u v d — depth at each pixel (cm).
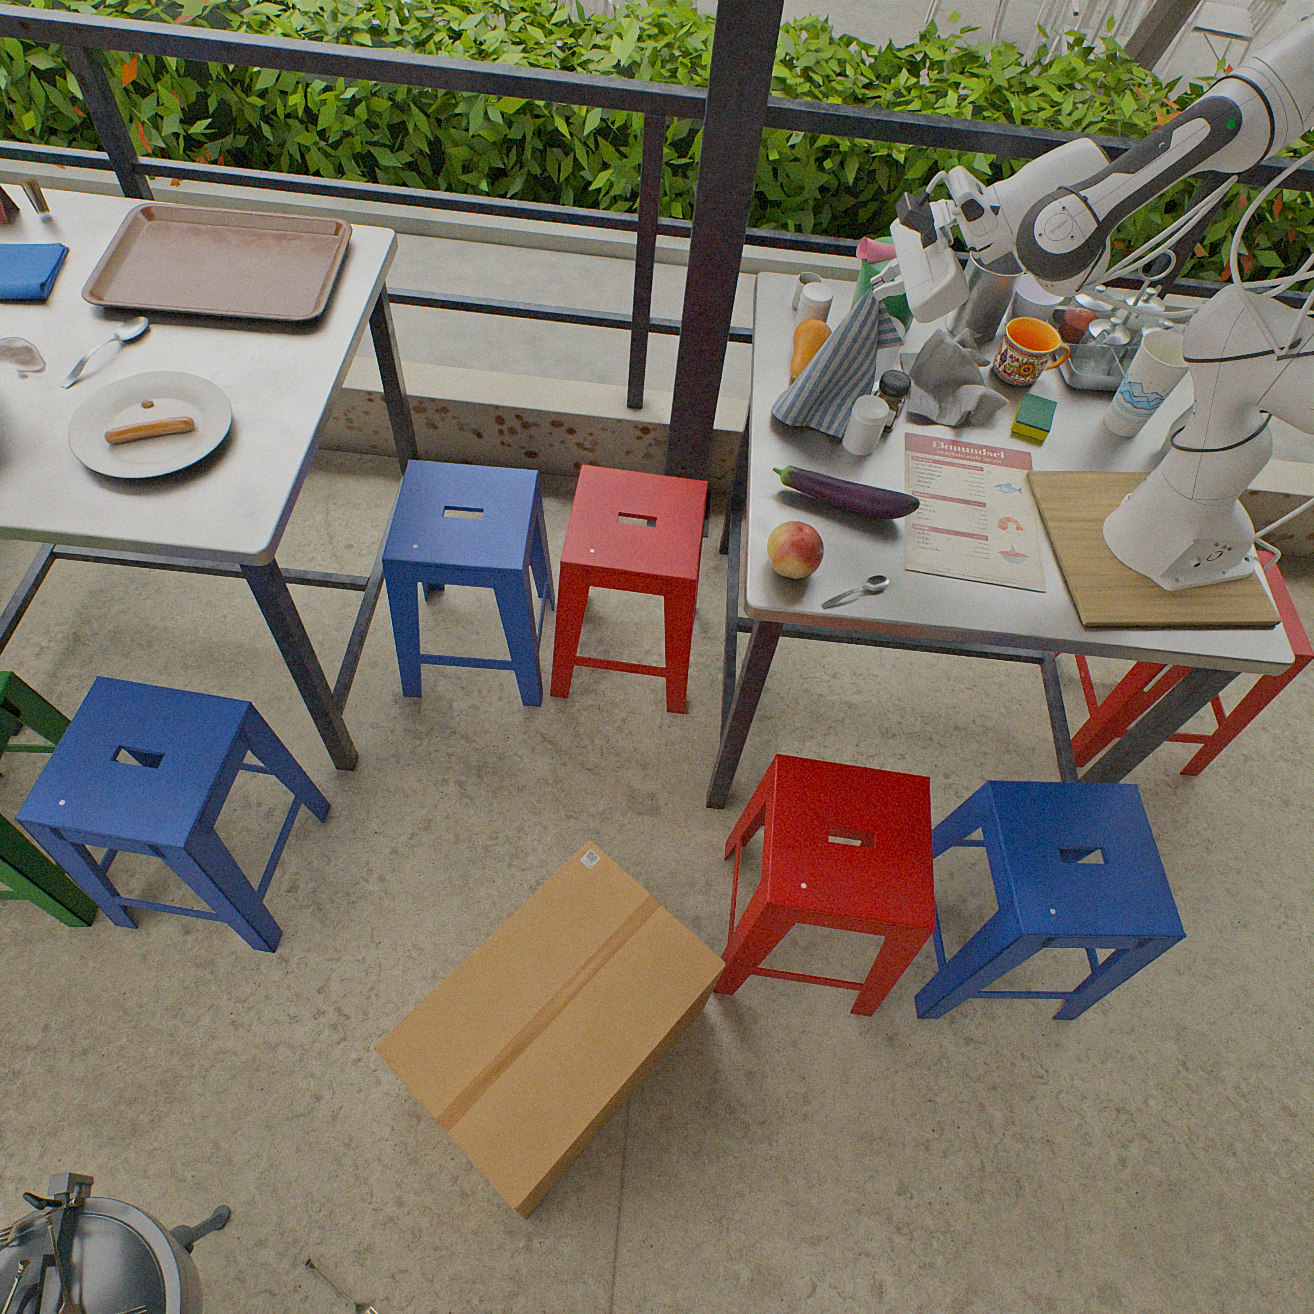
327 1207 150.7
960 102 289.9
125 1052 161.0
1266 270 316.2
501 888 182.0
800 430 151.5
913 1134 163.3
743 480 211.7
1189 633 134.1
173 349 150.9
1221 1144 166.2
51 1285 112.1
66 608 210.1
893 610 132.3
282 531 134.8
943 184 285.9
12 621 187.7
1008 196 120.1
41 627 206.9
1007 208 120.2
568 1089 135.2
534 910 149.4
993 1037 173.5
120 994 166.1
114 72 278.6
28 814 137.0
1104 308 161.3
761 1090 165.4
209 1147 154.1
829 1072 167.9
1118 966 151.2
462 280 287.5
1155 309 162.0
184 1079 159.4
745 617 223.3
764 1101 164.4
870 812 147.5
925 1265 152.5
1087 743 199.2
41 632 206.2
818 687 213.7
